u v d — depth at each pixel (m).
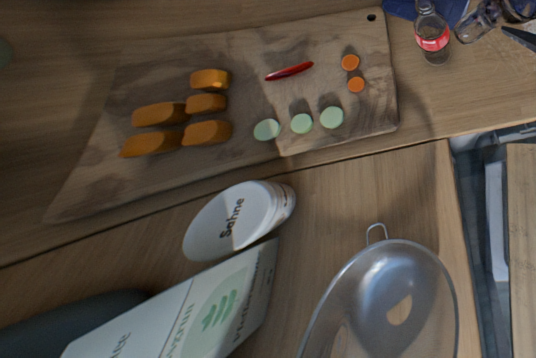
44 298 0.452
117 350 0.341
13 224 0.474
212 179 0.477
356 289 0.433
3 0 0.562
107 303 0.428
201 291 0.358
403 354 0.416
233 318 0.390
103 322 0.420
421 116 0.510
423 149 0.492
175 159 0.470
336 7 0.575
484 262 1.230
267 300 0.431
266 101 0.497
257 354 0.422
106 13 0.560
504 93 0.525
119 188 0.462
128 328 0.344
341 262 0.442
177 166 0.467
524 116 0.513
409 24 0.566
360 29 0.541
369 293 0.429
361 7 0.575
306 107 0.494
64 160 0.493
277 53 0.524
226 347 0.388
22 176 0.489
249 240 0.394
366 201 0.467
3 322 0.449
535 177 0.526
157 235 0.460
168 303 0.346
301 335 0.423
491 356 1.152
